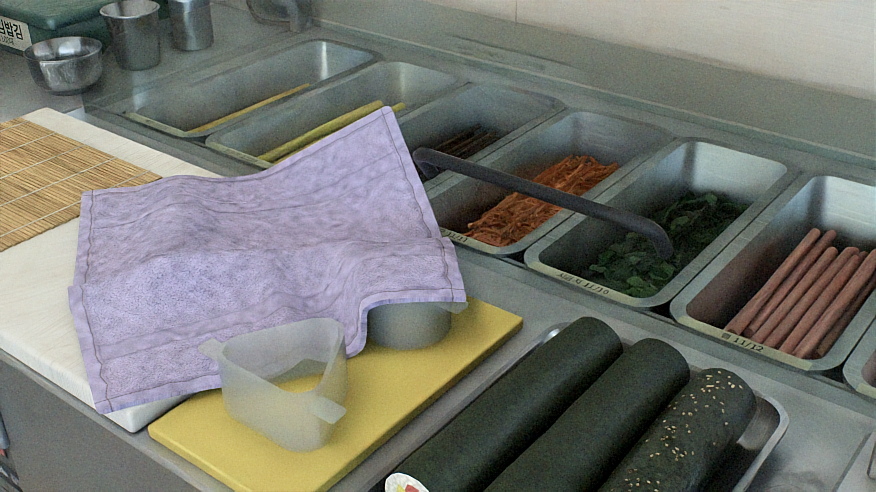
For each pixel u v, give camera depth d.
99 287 0.741
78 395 0.682
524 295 0.793
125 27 1.204
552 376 0.629
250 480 0.604
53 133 1.021
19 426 0.797
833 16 0.946
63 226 0.859
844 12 0.938
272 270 0.756
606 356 0.662
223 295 0.745
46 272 0.794
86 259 0.800
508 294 0.794
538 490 0.543
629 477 0.548
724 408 0.602
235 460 0.619
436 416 0.668
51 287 0.775
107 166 0.953
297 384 0.683
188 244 0.791
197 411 0.660
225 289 0.748
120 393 0.655
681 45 1.056
